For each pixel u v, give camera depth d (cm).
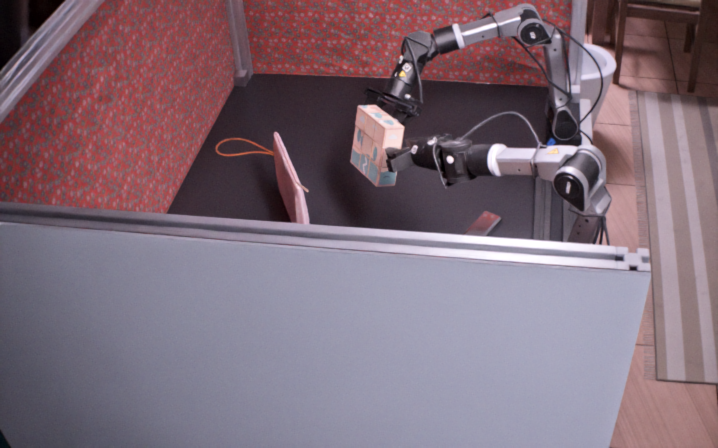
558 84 200.8
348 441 126.7
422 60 195.4
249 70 264.5
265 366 118.3
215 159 235.5
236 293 109.5
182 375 123.5
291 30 256.2
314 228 104.9
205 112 241.6
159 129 211.2
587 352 105.2
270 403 123.9
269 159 233.8
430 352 110.2
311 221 213.4
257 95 258.6
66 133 166.0
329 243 102.8
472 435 120.4
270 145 238.6
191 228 107.8
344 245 102.3
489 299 102.1
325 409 122.3
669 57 422.7
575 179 144.0
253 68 267.6
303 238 103.7
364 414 121.5
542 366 108.3
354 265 102.4
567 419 114.5
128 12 187.8
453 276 100.7
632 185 347.8
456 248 102.0
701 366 273.6
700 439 252.6
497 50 248.1
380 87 257.4
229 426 130.0
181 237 105.3
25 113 150.2
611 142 370.5
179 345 118.9
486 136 235.5
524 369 109.2
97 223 108.3
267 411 125.4
